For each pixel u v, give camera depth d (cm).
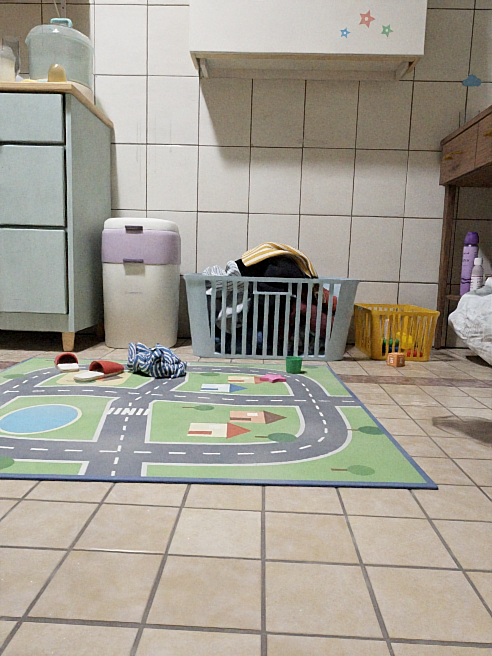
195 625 41.8
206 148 190.7
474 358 175.5
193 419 95.5
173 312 175.9
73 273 158.5
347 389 122.9
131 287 168.4
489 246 191.4
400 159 188.5
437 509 63.4
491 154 144.1
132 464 73.4
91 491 65.4
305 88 186.5
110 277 169.1
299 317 157.7
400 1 163.7
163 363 128.9
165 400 108.0
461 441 89.2
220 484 68.7
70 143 153.1
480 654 39.6
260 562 51.0
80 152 160.6
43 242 155.7
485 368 157.8
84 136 163.6
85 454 76.6
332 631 41.6
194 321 159.8
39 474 69.0
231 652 39.0
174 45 186.2
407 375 143.7
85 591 45.6
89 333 202.3
